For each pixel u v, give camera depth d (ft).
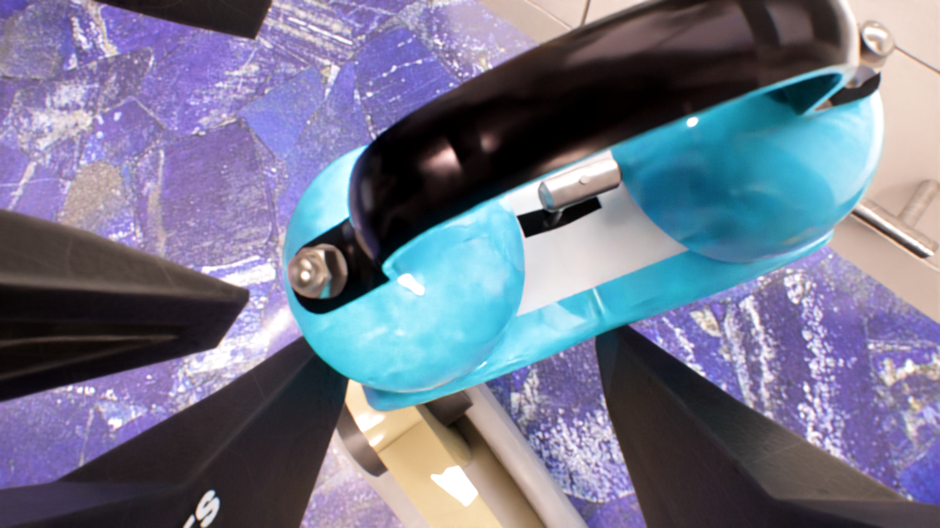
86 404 0.787
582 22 1.269
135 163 0.867
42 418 0.788
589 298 0.301
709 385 0.259
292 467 0.271
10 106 0.909
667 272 0.278
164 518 0.175
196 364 0.787
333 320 0.231
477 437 0.666
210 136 0.867
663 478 0.264
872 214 0.928
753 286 0.750
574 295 0.297
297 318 0.254
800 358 0.725
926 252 0.910
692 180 0.220
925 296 1.218
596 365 0.743
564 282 0.300
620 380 0.312
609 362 0.332
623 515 0.700
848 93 0.205
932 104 0.822
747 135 0.207
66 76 0.913
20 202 0.868
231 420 0.225
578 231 0.306
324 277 0.209
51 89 0.910
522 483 0.618
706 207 0.223
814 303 0.739
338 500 0.731
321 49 0.886
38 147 0.887
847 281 0.742
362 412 0.525
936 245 0.906
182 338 0.166
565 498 0.654
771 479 0.192
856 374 0.715
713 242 0.237
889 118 0.895
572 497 0.709
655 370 0.274
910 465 0.687
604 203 0.295
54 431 0.782
